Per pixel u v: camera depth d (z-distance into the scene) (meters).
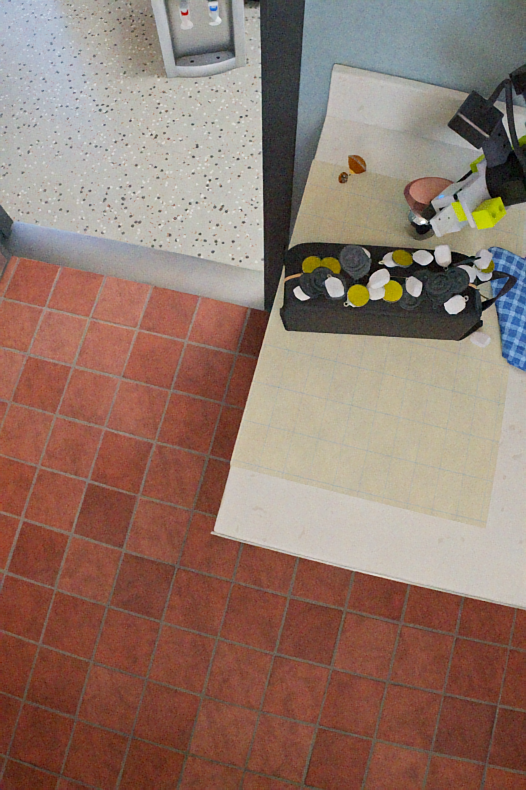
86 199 1.762
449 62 0.671
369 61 0.706
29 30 1.984
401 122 0.772
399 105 0.742
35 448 1.548
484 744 1.323
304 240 0.744
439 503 0.650
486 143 0.518
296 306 0.638
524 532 0.639
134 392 1.587
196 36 1.787
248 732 1.344
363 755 1.324
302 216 0.754
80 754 1.331
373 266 0.639
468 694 1.358
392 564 0.633
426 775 1.308
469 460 0.663
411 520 0.646
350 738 1.336
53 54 1.944
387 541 0.640
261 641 1.406
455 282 0.614
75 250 1.707
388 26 0.645
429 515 0.647
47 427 1.563
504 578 0.626
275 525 0.647
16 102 1.885
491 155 0.528
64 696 1.371
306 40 0.699
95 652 1.402
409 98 0.724
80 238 1.718
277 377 0.694
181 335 1.630
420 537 0.641
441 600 1.424
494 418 0.676
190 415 1.567
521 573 0.627
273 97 0.809
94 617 1.425
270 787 1.307
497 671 1.371
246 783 1.310
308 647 1.400
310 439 0.673
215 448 1.542
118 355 1.617
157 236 1.719
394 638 1.401
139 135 1.828
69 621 1.423
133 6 2.004
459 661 1.381
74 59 1.934
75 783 1.313
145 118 1.847
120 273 1.683
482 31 0.615
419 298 0.630
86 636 1.412
